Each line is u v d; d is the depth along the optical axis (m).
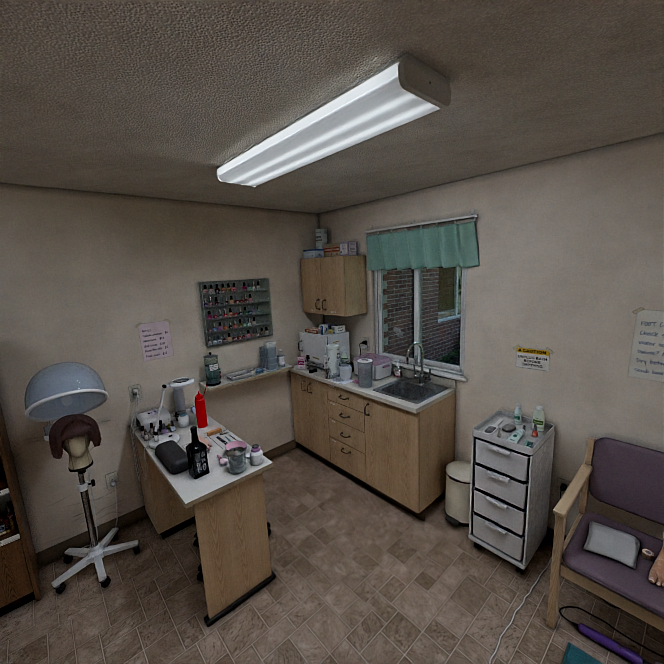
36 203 2.026
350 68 0.961
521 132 1.496
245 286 2.953
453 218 2.347
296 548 2.274
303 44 0.850
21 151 1.467
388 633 1.722
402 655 1.622
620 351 1.816
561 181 1.894
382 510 2.594
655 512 1.710
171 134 1.357
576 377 1.985
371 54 0.902
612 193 1.742
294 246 3.289
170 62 0.899
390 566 2.106
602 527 1.733
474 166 1.992
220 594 1.826
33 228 2.028
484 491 2.234
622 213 1.726
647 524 1.844
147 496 2.450
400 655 1.623
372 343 3.155
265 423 3.280
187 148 1.515
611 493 1.837
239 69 0.943
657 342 1.702
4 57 0.851
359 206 3.017
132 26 0.764
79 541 2.350
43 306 2.096
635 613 1.443
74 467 1.760
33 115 1.154
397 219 2.740
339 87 1.060
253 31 0.797
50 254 2.093
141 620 1.841
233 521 1.832
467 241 2.293
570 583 1.946
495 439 1.960
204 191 2.313
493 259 2.231
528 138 1.573
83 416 1.791
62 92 1.020
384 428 2.516
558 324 2.012
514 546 1.980
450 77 1.030
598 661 1.556
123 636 1.763
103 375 2.346
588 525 1.795
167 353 2.610
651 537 1.703
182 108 1.150
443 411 2.486
